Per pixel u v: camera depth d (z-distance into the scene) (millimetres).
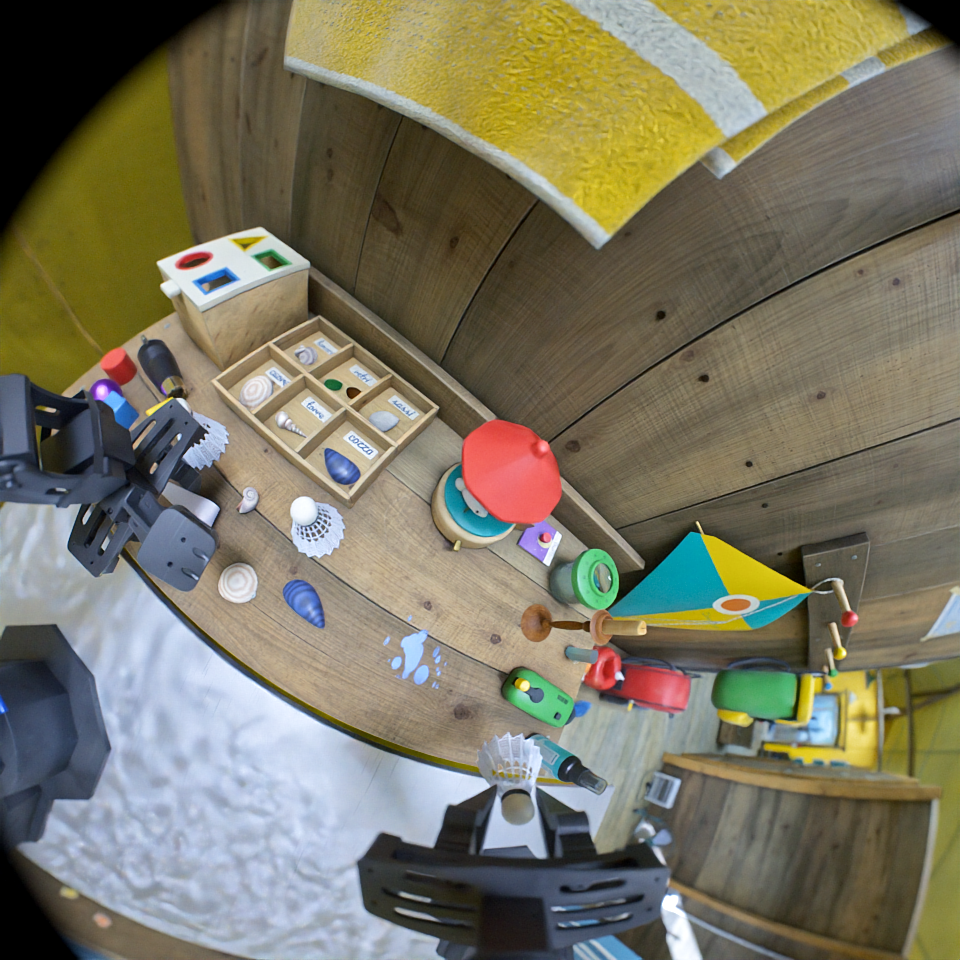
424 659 270
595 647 949
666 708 766
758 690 594
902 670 1952
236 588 142
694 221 96
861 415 141
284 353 176
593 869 60
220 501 144
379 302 220
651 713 1648
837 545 250
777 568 360
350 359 258
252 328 132
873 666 451
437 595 300
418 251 161
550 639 391
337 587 225
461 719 275
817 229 56
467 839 78
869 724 2616
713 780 1268
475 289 196
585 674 877
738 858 725
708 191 72
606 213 73
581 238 136
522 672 319
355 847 134
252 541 168
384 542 271
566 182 61
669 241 117
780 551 328
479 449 215
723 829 947
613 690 913
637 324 188
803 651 550
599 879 56
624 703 874
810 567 296
